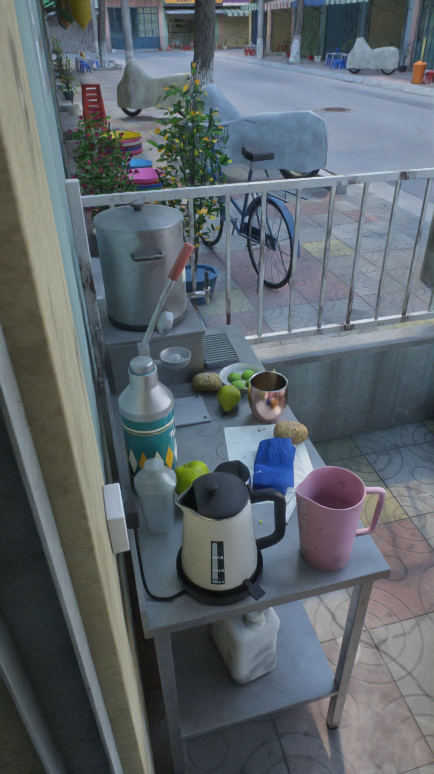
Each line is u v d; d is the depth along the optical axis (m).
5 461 0.434
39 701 0.628
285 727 1.546
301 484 1.060
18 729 0.660
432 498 2.278
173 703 1.221
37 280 0.369
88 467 0.618
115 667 0.642
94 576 0.544
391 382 2.515
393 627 1.796
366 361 2.404
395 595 1.896
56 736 0.683
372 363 2.419
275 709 1.380
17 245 0.350
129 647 1.005
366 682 1.648
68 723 0.674
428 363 2.510
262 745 1.508
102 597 0.566
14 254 0.353
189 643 1.529
